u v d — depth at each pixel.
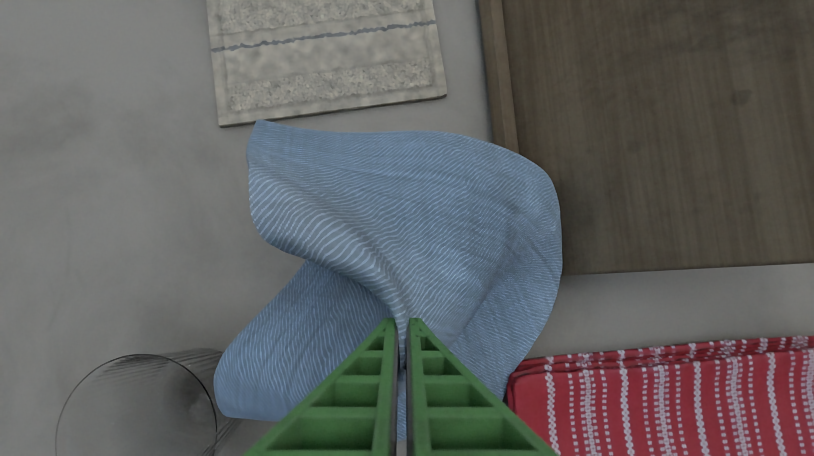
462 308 0.175
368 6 0.307
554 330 0.286
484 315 0.270
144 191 0.294
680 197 0.200
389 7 0.307
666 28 0.205
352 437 0.083
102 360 0.280
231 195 0.294
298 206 0.126
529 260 0.248
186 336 0.283
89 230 0.290
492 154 0.224
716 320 0.288
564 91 0.255
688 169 0.197
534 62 0.275
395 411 0.085
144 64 0.304
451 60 0.307
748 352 0.271
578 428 0.267
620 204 0.226
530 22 0.277
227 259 0.289
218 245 0.290
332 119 0.301
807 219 0.162
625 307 0.288
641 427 0.269
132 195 0.293
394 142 0.204
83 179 0.294
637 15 0.217
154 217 0.292
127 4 0.309
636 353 0.277
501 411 0.083
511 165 0.227
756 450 0.269
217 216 0.292
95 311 0.284
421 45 0.304
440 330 0.162
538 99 0.272
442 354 0.109
